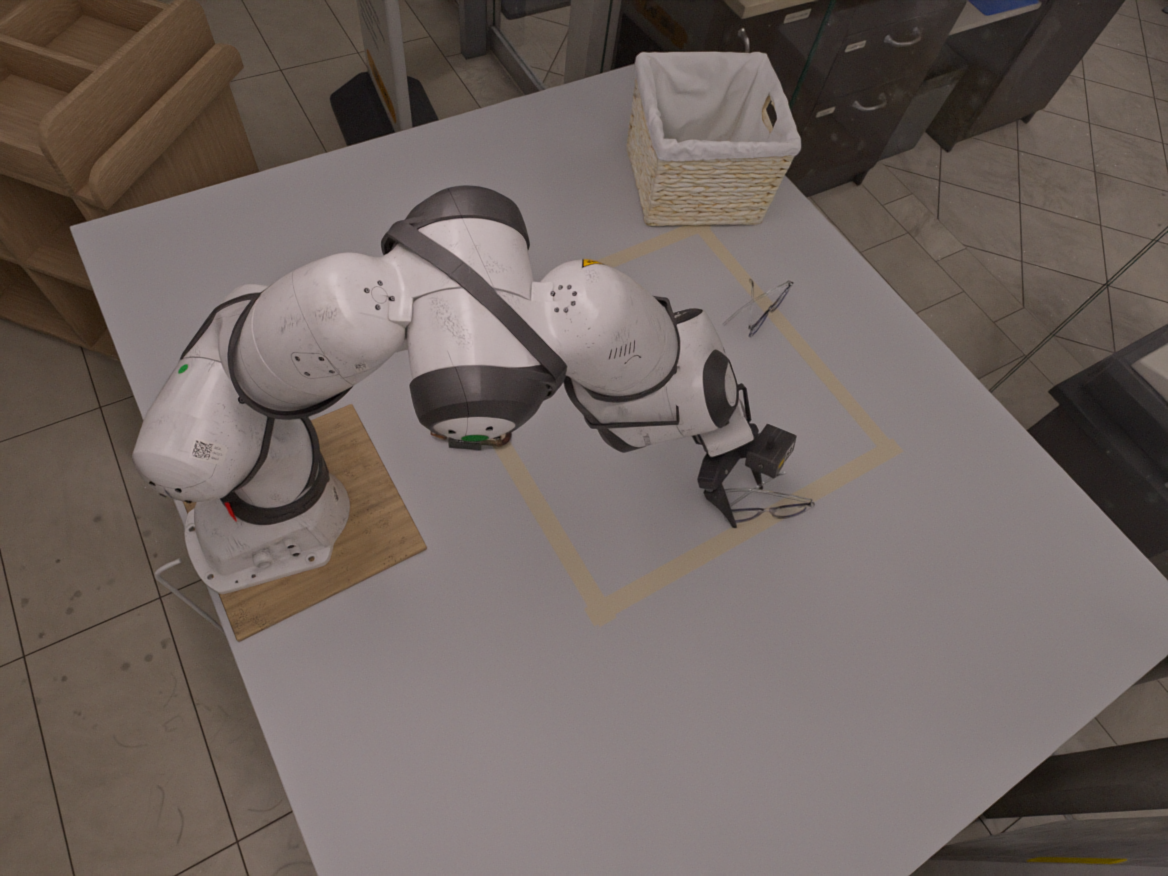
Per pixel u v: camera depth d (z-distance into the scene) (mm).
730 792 976
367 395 1204
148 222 1326
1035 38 2547
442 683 1002
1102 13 2640
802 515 1185
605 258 1403
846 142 2477
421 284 600
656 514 1158
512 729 984
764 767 995
